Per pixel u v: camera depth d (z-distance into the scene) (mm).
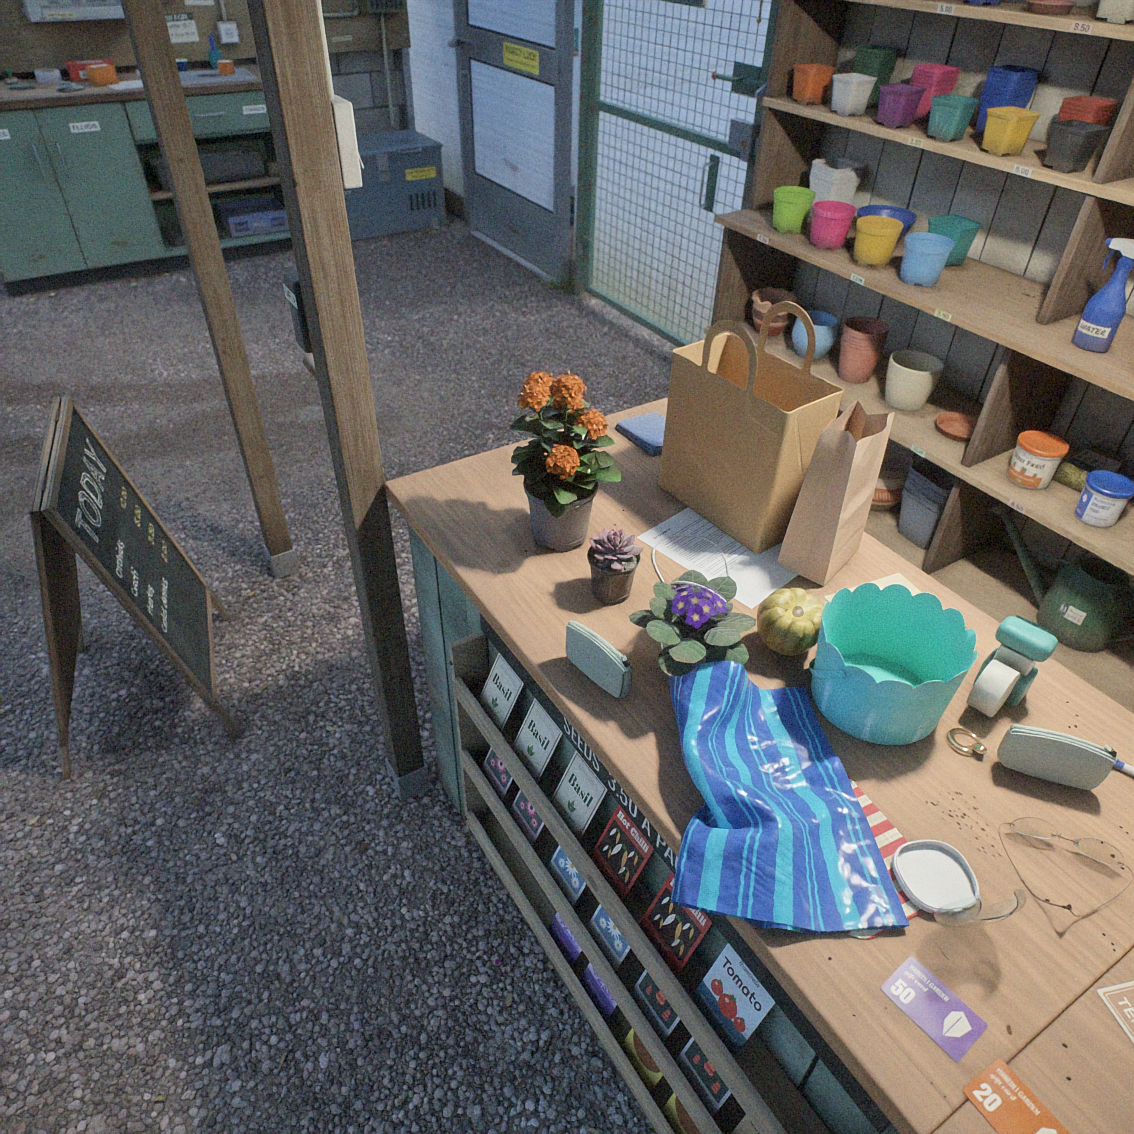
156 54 1794
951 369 2732
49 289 4496
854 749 1057
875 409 2625
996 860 941
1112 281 1959
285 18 1044
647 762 1035
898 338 2869
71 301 4402
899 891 907
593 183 4159
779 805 954
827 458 1212
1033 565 2461
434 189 5322
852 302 2978
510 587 1285
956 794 1008
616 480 1282
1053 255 2348
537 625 1221
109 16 4255
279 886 1888
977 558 2700
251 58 4894
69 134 4146
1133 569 2039
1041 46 2201
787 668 1164
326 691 2341
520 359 3987
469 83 4827
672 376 1365
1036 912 894
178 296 4486
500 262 4989
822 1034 818
